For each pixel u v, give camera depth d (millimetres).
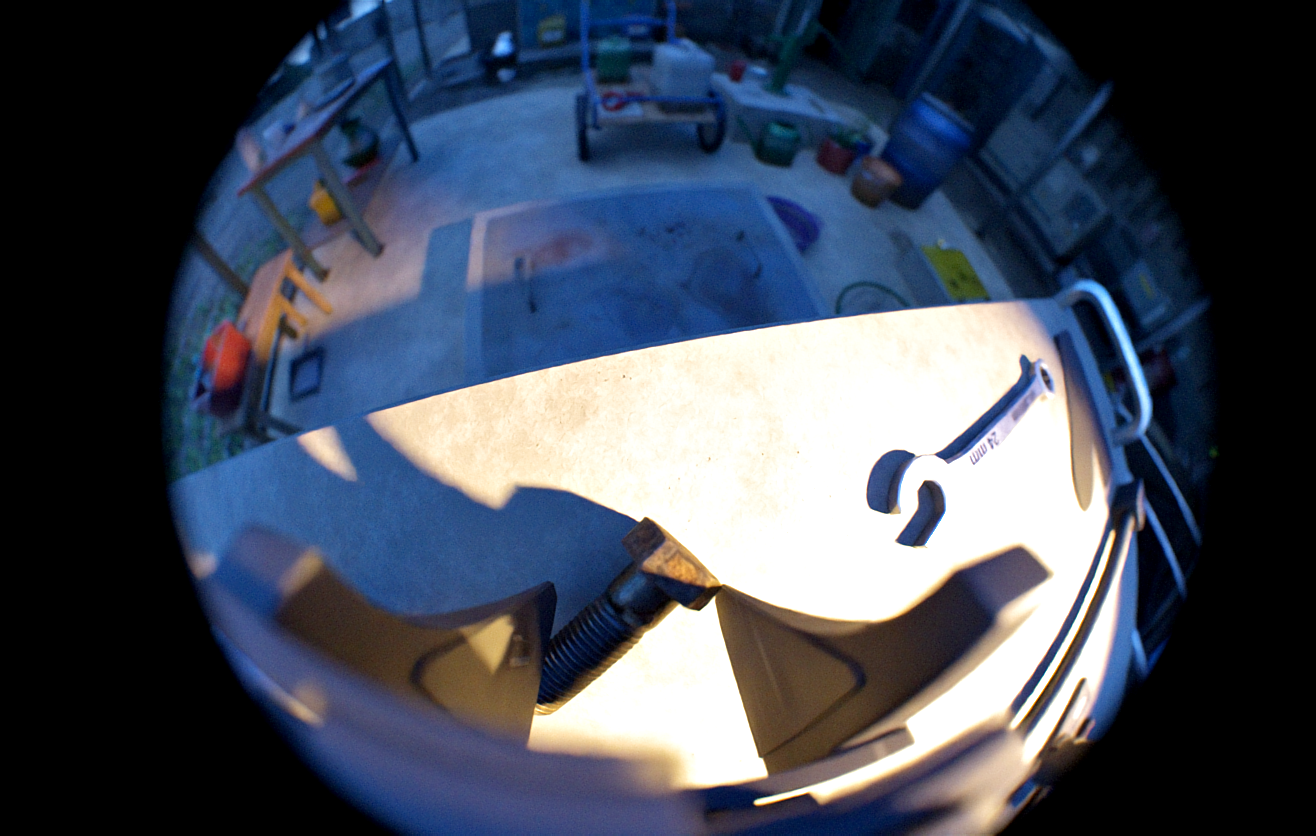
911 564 152
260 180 418
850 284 1538
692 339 177
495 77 2035
